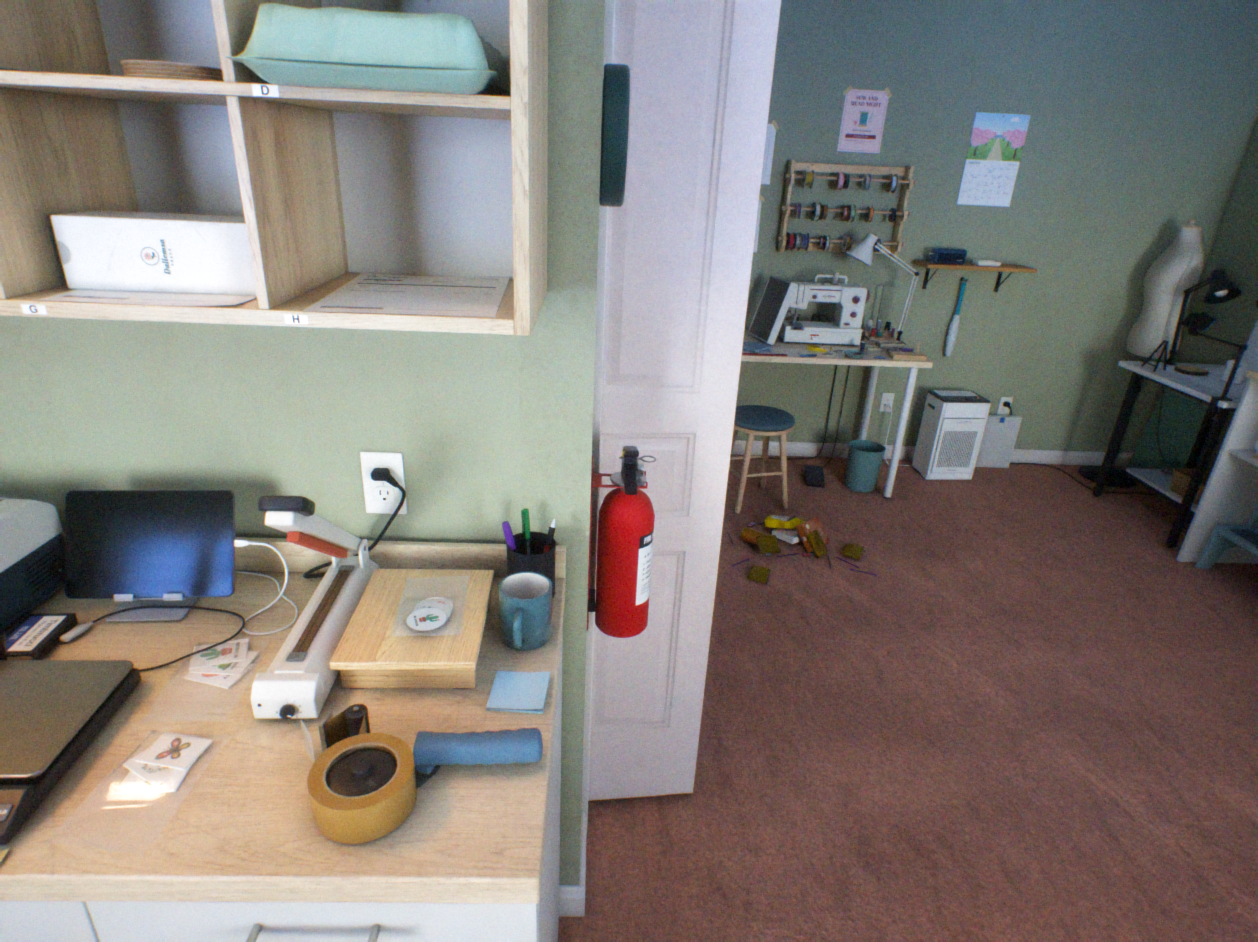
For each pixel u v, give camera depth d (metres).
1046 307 4.064
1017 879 1.815
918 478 4.140
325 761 0.820
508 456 1.231
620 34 1.252
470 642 1.014
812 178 3.656
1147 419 4.350
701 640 1.787
